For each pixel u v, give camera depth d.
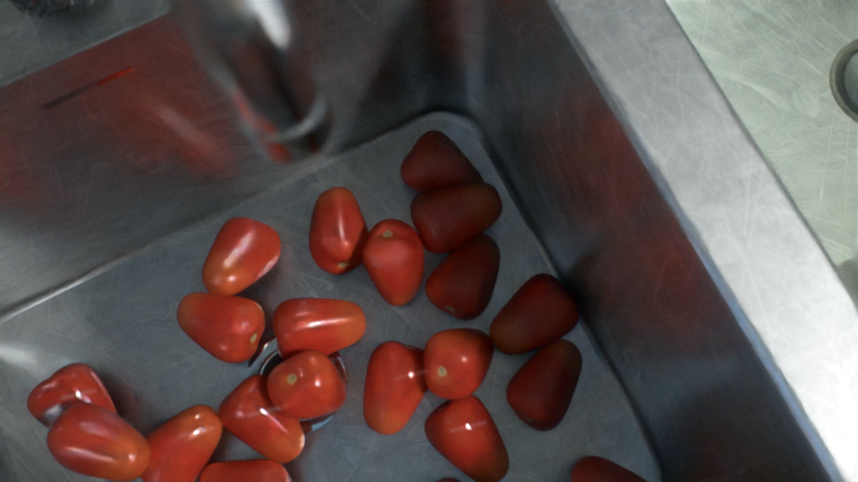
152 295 0.685
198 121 0.554
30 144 0.488
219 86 0.176
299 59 0.178
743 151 0.408
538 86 0.513
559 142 0.524
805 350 0.383
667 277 0.452
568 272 0.652
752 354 0.392
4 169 0.499
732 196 0.403
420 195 0.641
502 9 0.511
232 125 0.581
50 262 0.641
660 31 0.426
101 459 0.571
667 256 0.438
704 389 0.477
